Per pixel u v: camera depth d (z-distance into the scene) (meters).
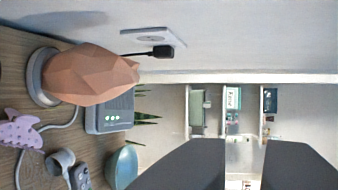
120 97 0.612
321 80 1.905
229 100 2.102
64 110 0.464
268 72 1.082
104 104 0.538
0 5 0.272
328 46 0.520
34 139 0.347
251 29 0.421
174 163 0.079
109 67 0.334
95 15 0.347
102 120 0.531
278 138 2.162
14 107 0.344
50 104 0.398
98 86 0.338
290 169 0.069
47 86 0.370
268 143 0.086
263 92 2.019
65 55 0.362
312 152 0.077
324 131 2.053
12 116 0.317
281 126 2.154
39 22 0.363
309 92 2.086
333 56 0.653
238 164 2.254
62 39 0.494
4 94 0.325
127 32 0.433
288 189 0.060
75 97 0.354
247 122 2.231
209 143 0.091
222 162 0.081
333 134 2.031
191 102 2.166
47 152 0.414
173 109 2.399
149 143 2.463
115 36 0.486
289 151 0.079
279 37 0.469
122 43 0.557
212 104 2.307
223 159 0.086
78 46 0.380
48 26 0.390
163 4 0.309
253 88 2.213
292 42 0.507
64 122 0.463
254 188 4.074
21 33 0.352
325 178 0.062
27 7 0.292
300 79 1.951
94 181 0.562
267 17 0.347
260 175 2.189
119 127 0.610
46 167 0.409
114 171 0.567
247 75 2.062
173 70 1.189
